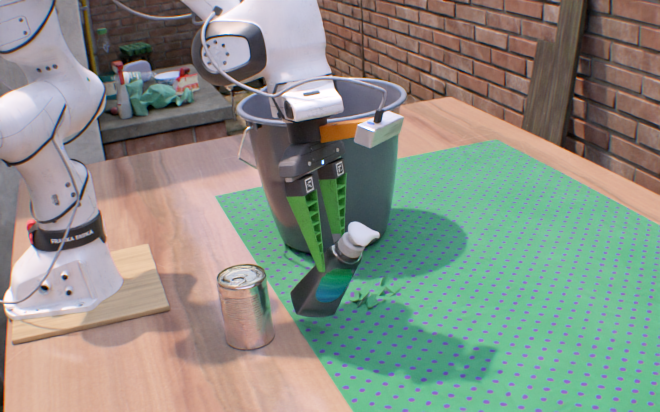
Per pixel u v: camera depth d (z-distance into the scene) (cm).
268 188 138.5
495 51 280.1
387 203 140.8
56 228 124.1
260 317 112.6
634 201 151.1
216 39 98.2
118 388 106.6
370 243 141.9
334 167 107.2
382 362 107.8
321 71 99.1
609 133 225.8
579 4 217.0
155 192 180.3
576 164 173.5
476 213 152.7
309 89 98.4
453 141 195.9
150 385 106.9
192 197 175.0
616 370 99.4
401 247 141.5
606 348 104.6
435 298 123.1
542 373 101.1
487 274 128.9
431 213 154.7
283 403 100.9
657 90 198.6
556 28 239.7
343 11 429.8
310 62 98.3
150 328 121.9
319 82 99.0
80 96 122.1
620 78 213.9
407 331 114.8
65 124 119.5
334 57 464.7
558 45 228.3
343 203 110.3
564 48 225.5
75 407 102.6
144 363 112.4
